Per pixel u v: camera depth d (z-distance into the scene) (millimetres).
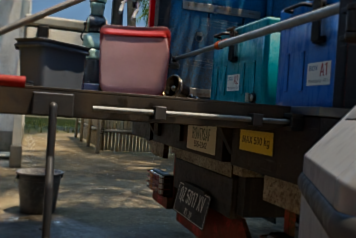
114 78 1231
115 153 7480
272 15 3004
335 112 1035
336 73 1134
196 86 2964
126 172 5290
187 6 2926
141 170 5560
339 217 406
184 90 1351
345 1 1119
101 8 1879
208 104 1055
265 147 1249
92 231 2666
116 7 1956
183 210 2039
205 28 2972
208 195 1874
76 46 1345
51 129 904
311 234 574
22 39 1273
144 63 1231
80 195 3726
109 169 5450
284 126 1104
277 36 1920
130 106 1003
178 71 2926
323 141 675
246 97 1962
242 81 2080
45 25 2230
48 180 877
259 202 1629
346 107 1090
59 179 3049
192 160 2075
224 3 3006
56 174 2987
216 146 1582
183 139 1926
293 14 1696
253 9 3067
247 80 2043
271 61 1915
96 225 2808
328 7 1371
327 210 441
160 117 994
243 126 1082
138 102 1007
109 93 988
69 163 5761
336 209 421
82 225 2785
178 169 2272
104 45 1237
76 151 7368
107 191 3990
